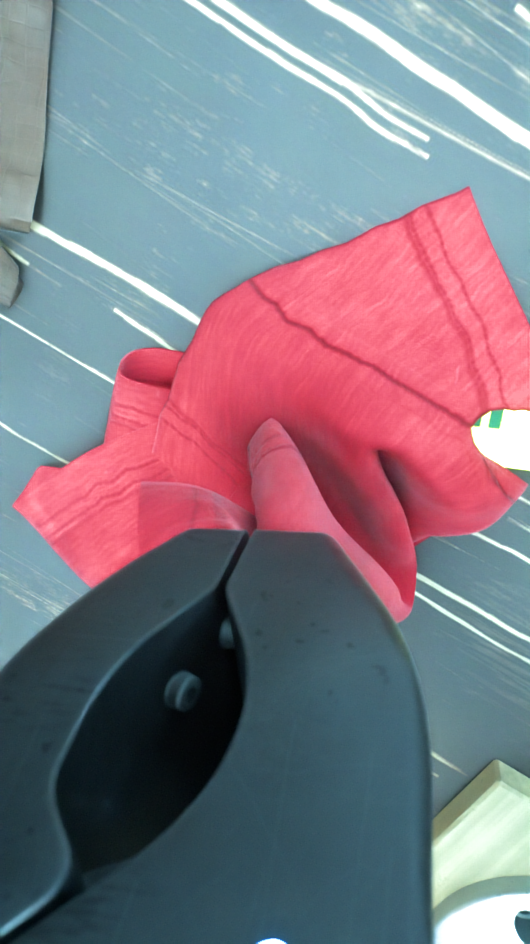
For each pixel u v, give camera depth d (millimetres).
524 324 243
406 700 100
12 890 83
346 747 94
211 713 139
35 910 81
